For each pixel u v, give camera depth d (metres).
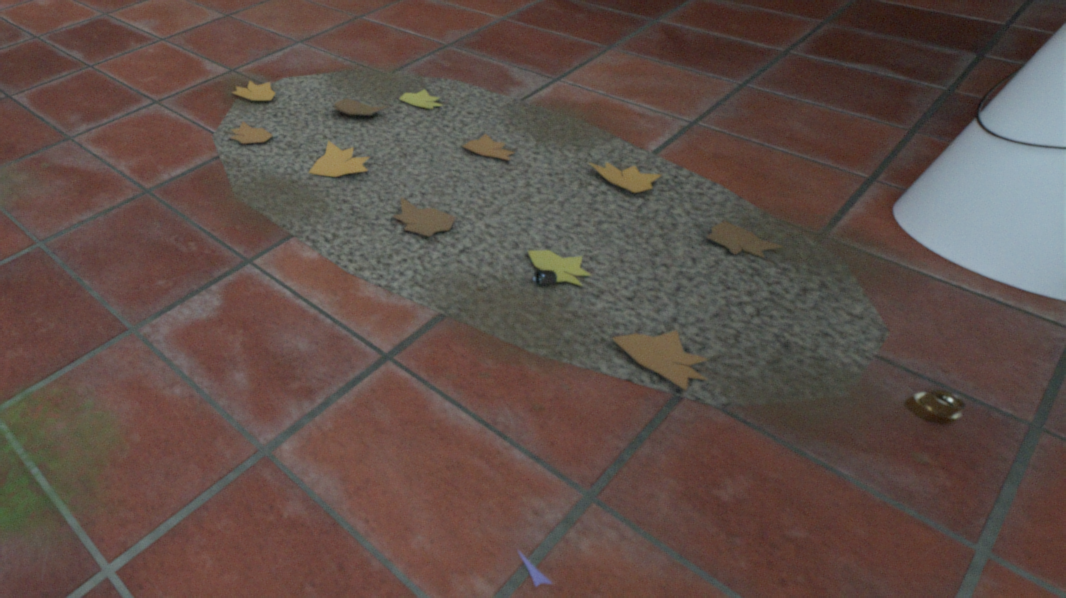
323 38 1.286
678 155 0.916
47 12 1.490
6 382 0.689
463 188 0.889
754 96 1.020
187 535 0.552
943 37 1.125
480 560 0.521
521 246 0.794
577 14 1.293
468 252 0.792
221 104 1.112
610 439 0.594
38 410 0.659
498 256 0.783
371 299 0.745
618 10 1.295
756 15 1.237
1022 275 0.687
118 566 0.538
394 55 1.209
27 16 1.479
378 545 0.536
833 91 1.016
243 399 0.653
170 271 0.803
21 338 0.735
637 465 0.573
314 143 0.999
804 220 0.798
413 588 0.510
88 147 1.035
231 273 0.795
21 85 1.217
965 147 0.719
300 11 1.397
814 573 0.498
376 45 1.247
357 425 0.622
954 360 0.633
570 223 0.820
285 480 0.584
